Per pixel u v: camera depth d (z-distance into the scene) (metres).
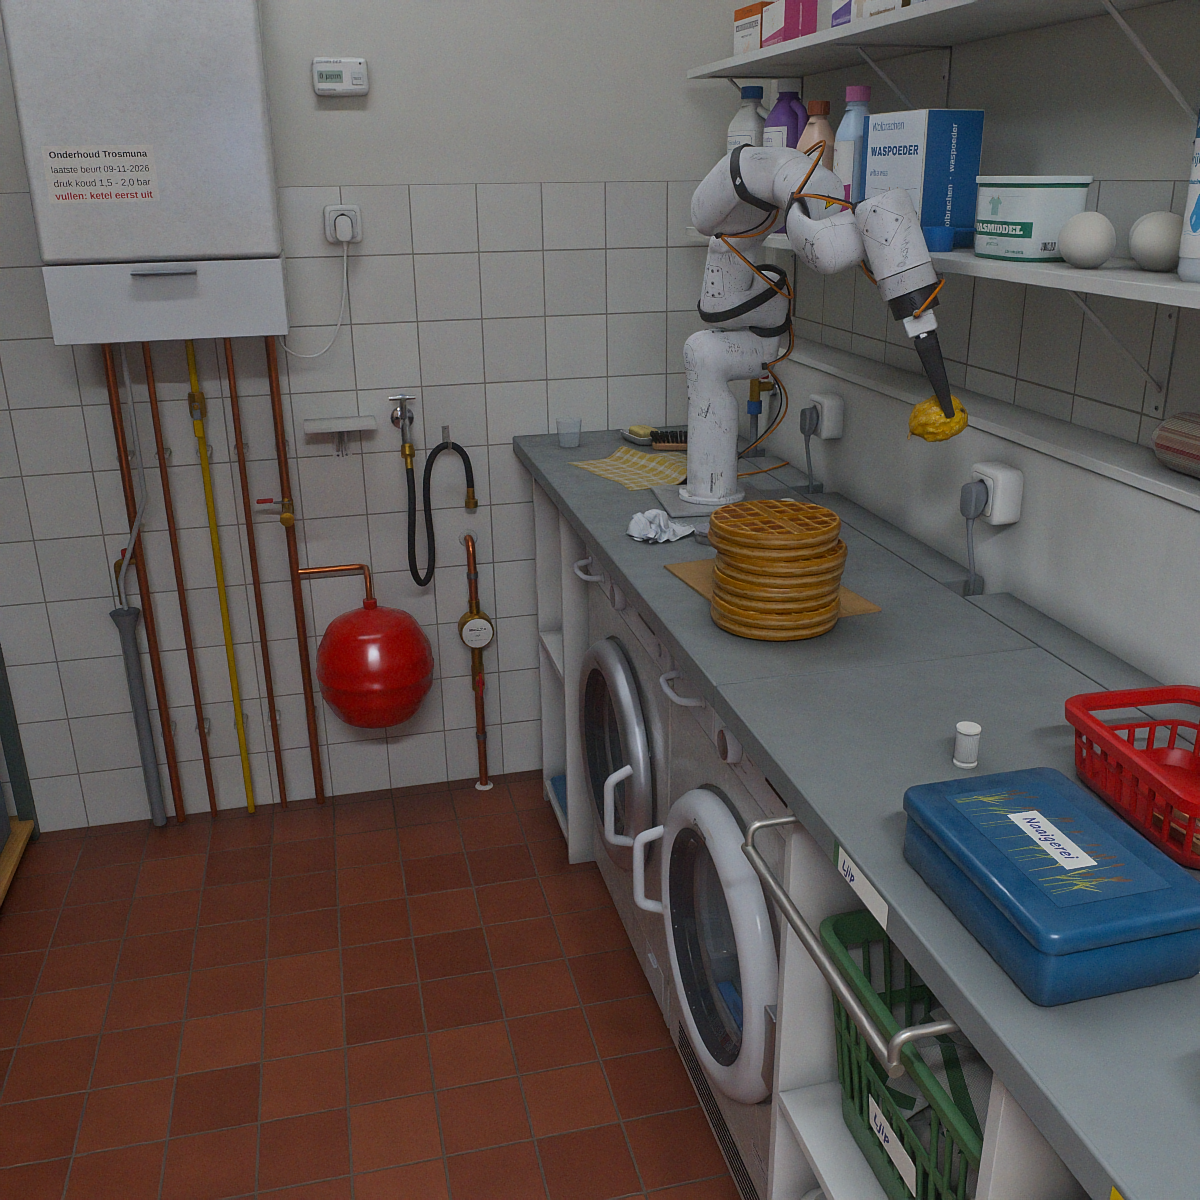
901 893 0.987
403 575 2.819
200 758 2.848
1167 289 1.138
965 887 0.930
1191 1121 0.742
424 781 3.020
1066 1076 0.782
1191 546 1.318
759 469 2.421
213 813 2.833
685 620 1.602
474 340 2.671
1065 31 1.610
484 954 2.355
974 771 1.187
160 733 2.802
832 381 2.218
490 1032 2.137
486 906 2.511
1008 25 1.633
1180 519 1.332
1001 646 1.501
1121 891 0.864
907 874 1.014
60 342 2.162
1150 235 1.281
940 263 1.550
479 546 2.842
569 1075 2.032
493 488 2.801
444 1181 1.816
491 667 2.958
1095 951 0.836
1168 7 1.413
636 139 2.609
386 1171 1.835
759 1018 1.473
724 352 2.049
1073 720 1.134
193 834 2.800
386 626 2.612
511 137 2.542
